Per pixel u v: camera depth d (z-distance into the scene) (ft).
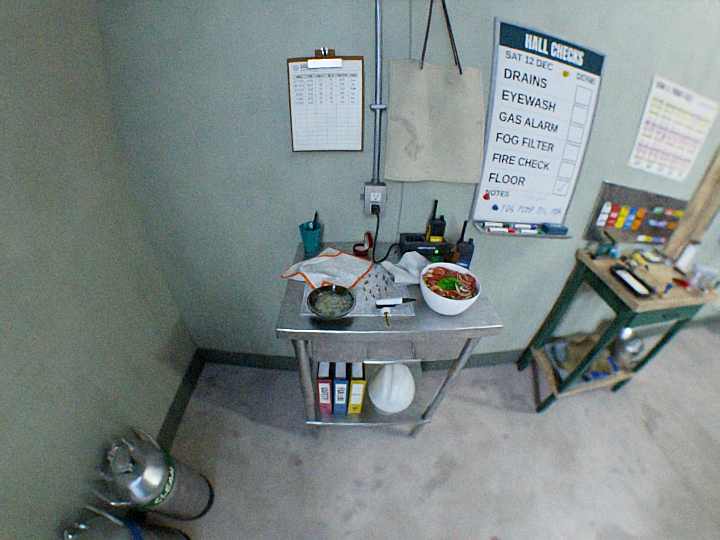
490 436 3.530
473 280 2.170
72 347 2.048
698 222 2.277
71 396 1.912
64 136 1.838
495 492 2.712
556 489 2.452
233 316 4.271
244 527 2.578
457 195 2.891
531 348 4.195
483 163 2.588
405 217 3.108
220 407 4.314
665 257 2.599
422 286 2.160
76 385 2.011
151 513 2.517
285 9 1.900
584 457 2.704
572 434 3.116
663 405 2.856
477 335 2.061
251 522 2.652
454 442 3.573
